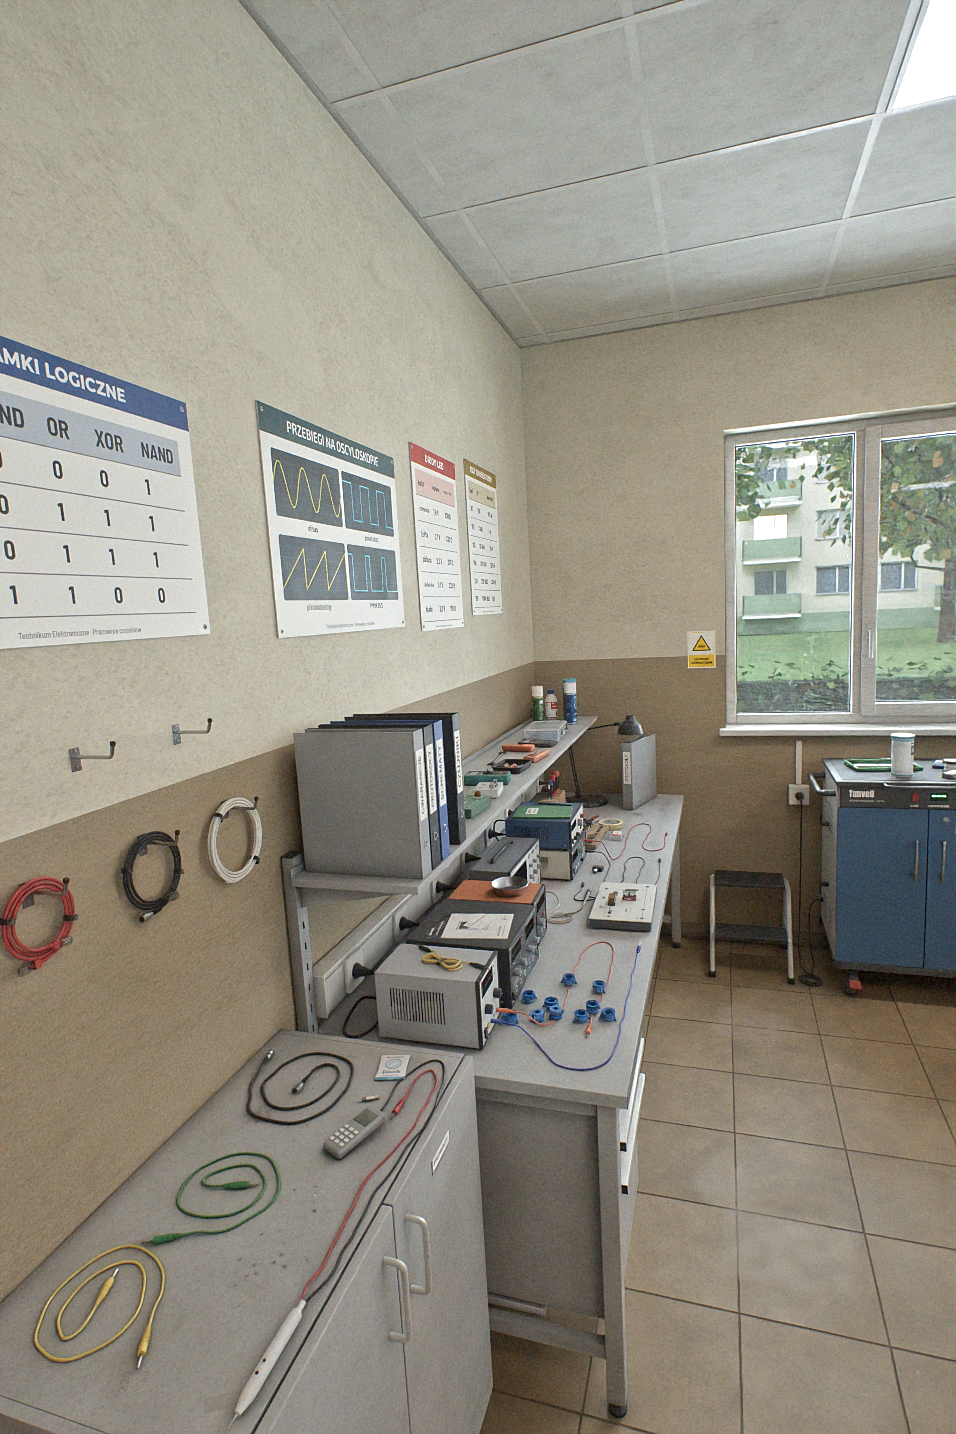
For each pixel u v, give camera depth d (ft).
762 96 6.332
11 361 3.394
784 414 11.125
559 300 10.317
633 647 12.316
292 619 5.600
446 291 8.876
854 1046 9.474
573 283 9.798
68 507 3.684
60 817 3.646
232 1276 3.384
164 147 4.369
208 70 4.752
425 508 8.143
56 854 3.622
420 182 7.313
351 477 6.514
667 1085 8.916
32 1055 3.488
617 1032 5.545
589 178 7.406
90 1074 3.806
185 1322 3.172
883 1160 7.559
